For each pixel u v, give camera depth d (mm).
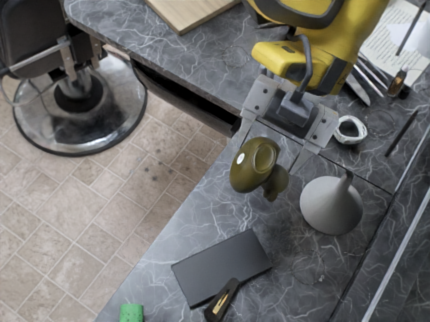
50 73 1680
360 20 577
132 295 766
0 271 1732
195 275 773
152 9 1075
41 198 1874
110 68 2143
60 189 1894
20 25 1294
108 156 1970
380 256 757
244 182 655
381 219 837
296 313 757
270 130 923
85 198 1877
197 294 758
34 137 1980
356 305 719
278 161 890
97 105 2035
